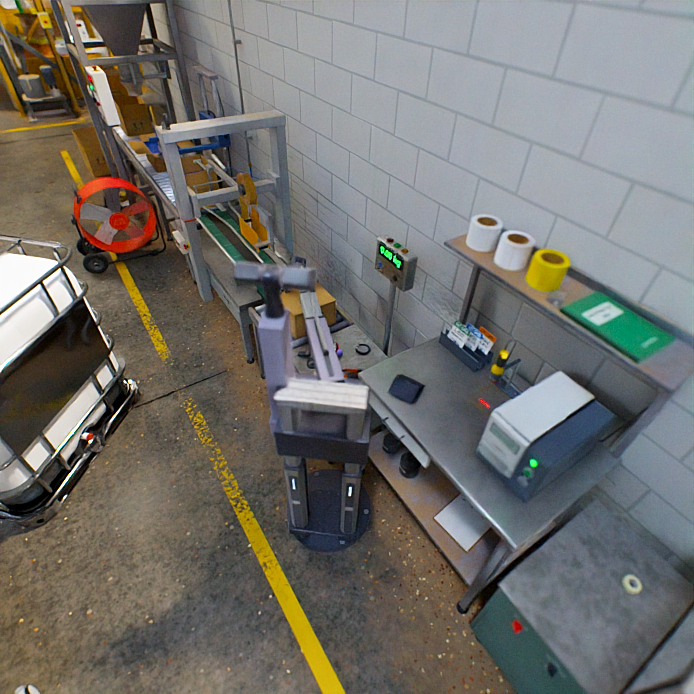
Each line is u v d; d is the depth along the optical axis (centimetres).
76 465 250.3
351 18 218.8
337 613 211.4
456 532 212.2
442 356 217.0
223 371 324.0
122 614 207.6
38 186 537.8
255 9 293.5
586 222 156.1
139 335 348.9
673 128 124.4
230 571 223.3
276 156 298.8
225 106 402.8
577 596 152.9
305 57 265.2
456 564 201.8
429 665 197.8
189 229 292.1
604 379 173.8
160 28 477.5
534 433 151.0
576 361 181.7
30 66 730.7
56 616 206.0
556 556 162.6
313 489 243.0
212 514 244.6
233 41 325.2
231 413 296.2
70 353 229.8
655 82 124.0
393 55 204.2
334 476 249.4
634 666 138.6
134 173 525.7
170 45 470.5
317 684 191.2
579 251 162.4
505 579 156.0
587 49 135.3
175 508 246.3
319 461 271.9
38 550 227.1
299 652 199.4
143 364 326.0
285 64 287.4
